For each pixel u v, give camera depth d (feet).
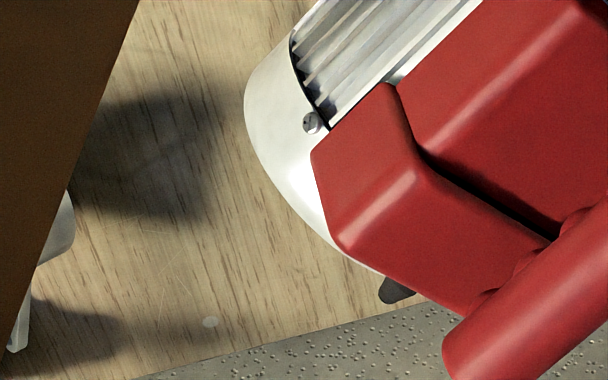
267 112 1.884
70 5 0.168
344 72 1.812
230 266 2.440
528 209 1.772
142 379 2.665
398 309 2.670
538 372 1.598
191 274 2.437
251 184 2.334
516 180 1.738
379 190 1.703
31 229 0.176
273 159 1.867
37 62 0.167
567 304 1.546
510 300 1.582
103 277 2.408
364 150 1.751
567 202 1.776
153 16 2.102
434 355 2.581
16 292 0.177
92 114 0.179
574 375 2.493
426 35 1.757
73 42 0.171
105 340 2.502
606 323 2.557
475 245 1.757
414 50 1.774
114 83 2.165
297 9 2.137
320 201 1.843
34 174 0.173
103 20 0.175
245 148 2.286
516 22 1.654
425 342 2.605
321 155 1.812
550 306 1.553
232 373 2.637
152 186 2.303
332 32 1.841
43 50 0.167
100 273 2.401
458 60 1.705
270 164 1.872
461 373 1.605
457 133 1.680
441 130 1.685
